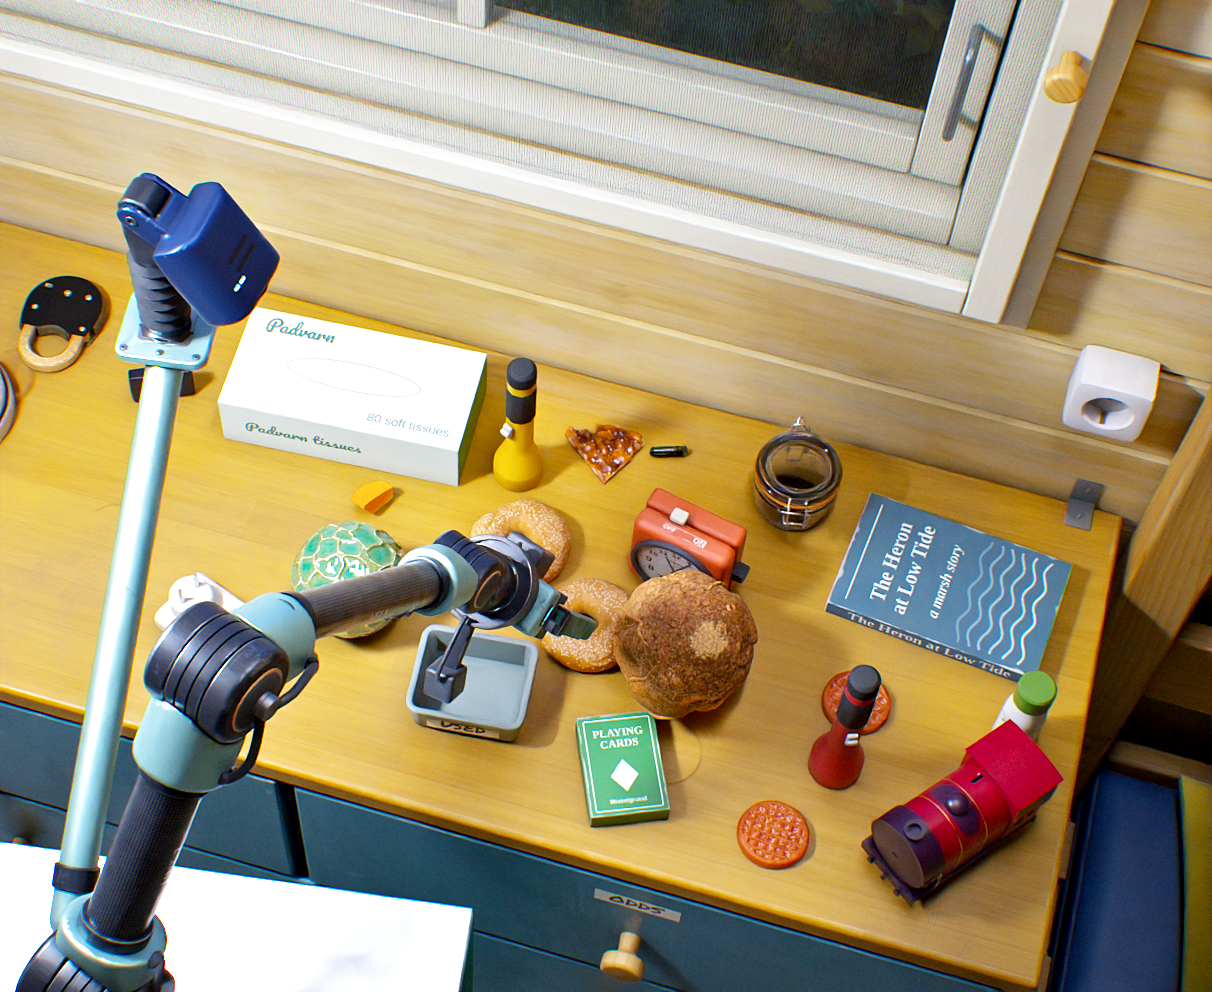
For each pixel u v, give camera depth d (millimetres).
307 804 1800
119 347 1426
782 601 1862
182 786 1208
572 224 1815
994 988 1718
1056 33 1430
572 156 1735
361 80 1740
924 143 1663
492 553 1511
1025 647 1829
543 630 1590
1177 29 1453
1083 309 1719
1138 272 1668
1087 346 1751
